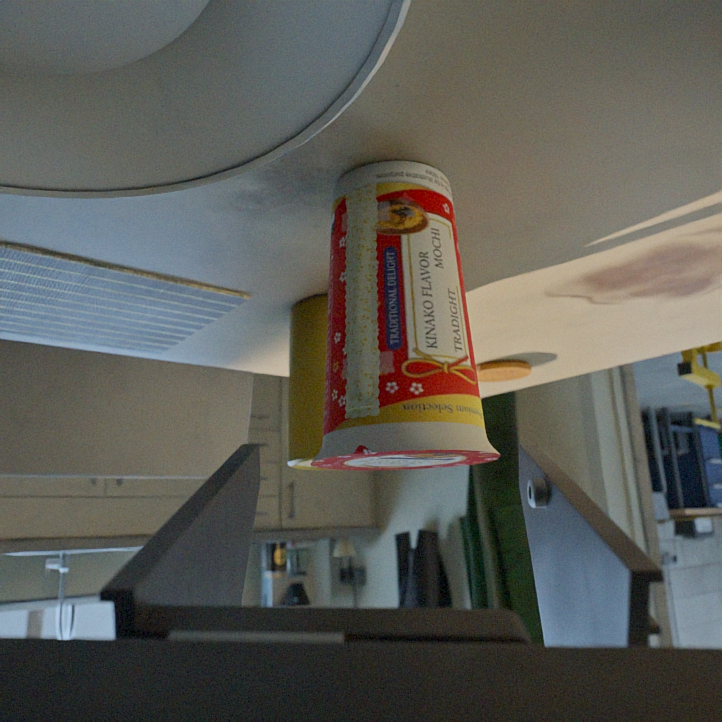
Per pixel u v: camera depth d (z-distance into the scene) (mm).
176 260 322
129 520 2398
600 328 463
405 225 231
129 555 2926
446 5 171
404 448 202
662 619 2201
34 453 721
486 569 2234
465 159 243
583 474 2260
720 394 4782
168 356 494
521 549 2317
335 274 241
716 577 6241
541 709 61
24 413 717
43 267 321
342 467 250
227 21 163
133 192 214
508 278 362
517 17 176
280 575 2819
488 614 86
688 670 67
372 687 65
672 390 4566
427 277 226
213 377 850
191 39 171
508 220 292
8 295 356
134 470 783
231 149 198
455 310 230
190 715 61
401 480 3017
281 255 320
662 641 2186
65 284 344
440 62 192
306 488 2903
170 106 188
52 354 738
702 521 5394
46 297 361
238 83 178
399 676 67
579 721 59
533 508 144
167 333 433
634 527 2218
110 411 771
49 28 167
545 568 134
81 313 388
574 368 581
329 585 3363
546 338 483
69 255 312
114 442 772
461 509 2694
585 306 414
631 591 87
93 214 274
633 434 2366
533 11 174
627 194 273
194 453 828
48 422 731
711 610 6042
